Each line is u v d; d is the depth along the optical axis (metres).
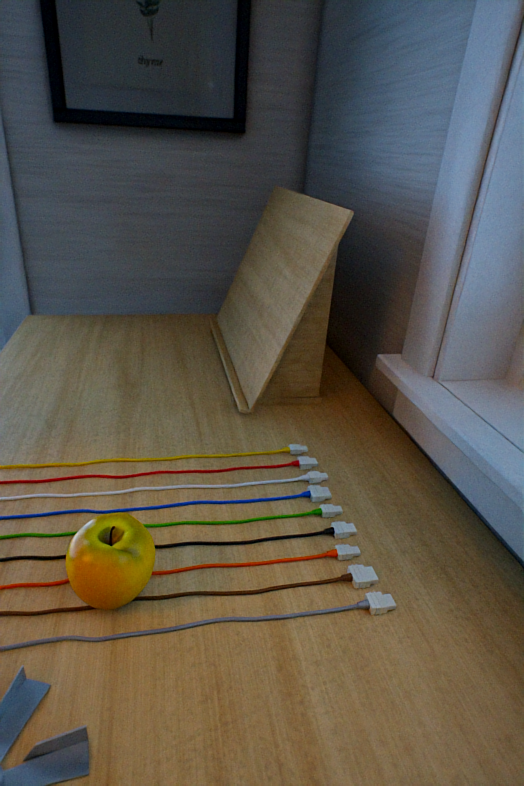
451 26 0.602
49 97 1.036
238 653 0.402
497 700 0.379
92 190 1.127
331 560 0.499
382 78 0.780
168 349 0.993
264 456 0.663
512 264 0.590
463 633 0.429
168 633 0.416
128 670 0.385
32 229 1.143
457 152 0.570
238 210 1.199
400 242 0.738
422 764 0.337
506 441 0.517
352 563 0.497
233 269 1.262
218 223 1.205
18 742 0.338
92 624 0.421
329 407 0.799
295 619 0.434
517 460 0.485
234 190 1.177
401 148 0.726
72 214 1.143
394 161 0.748
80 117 1.038
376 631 0.427
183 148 1.119
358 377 0.908
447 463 0.611
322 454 0.674
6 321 1.214
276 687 0.379
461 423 0.548
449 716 0.366
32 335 1.030
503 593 0.471
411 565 0.498
